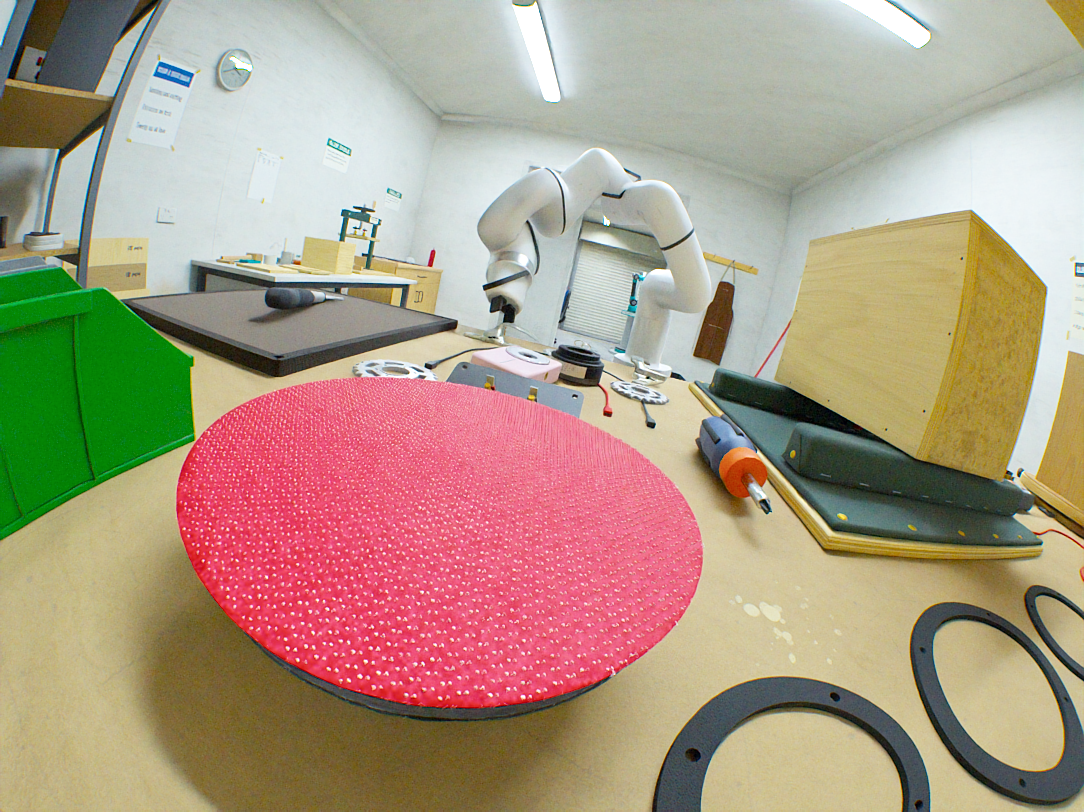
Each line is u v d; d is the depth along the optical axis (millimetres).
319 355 275
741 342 3638
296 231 2190
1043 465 345
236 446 80
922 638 97
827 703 76
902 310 256
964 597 123
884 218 1813
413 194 3556
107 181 752
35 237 235
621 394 425
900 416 240
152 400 106
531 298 5203
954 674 72
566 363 416
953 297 194
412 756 56
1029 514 270
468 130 3526
